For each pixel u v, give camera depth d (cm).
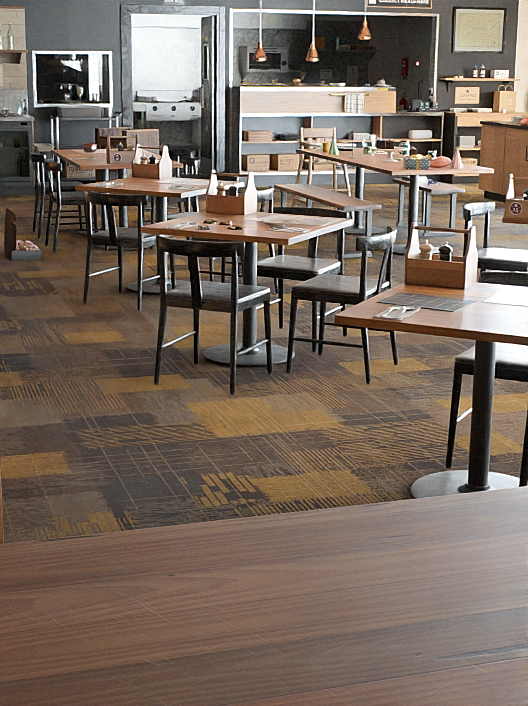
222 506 437.8
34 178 1397.7
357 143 1558.8
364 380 610.5
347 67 1991.1
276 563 127.6
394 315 410.6
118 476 467.8
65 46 1424.7
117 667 105.5
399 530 136.9
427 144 1589.4
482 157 1398.9
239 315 760.1
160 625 113.4
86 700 100.1
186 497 446.4
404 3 1539.2
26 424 532.1
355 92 1513.2
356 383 604.7
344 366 637.7
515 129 1322.2
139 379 607.9
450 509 143.4
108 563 127.2
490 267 704.4
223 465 481.7
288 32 1946.7
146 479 464.8
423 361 649.9
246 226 624.3
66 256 975.0
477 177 1581.8
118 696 100.7
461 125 1551.3
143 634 111.6
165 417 544.6
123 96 1458.1
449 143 1567.0
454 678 104.2
